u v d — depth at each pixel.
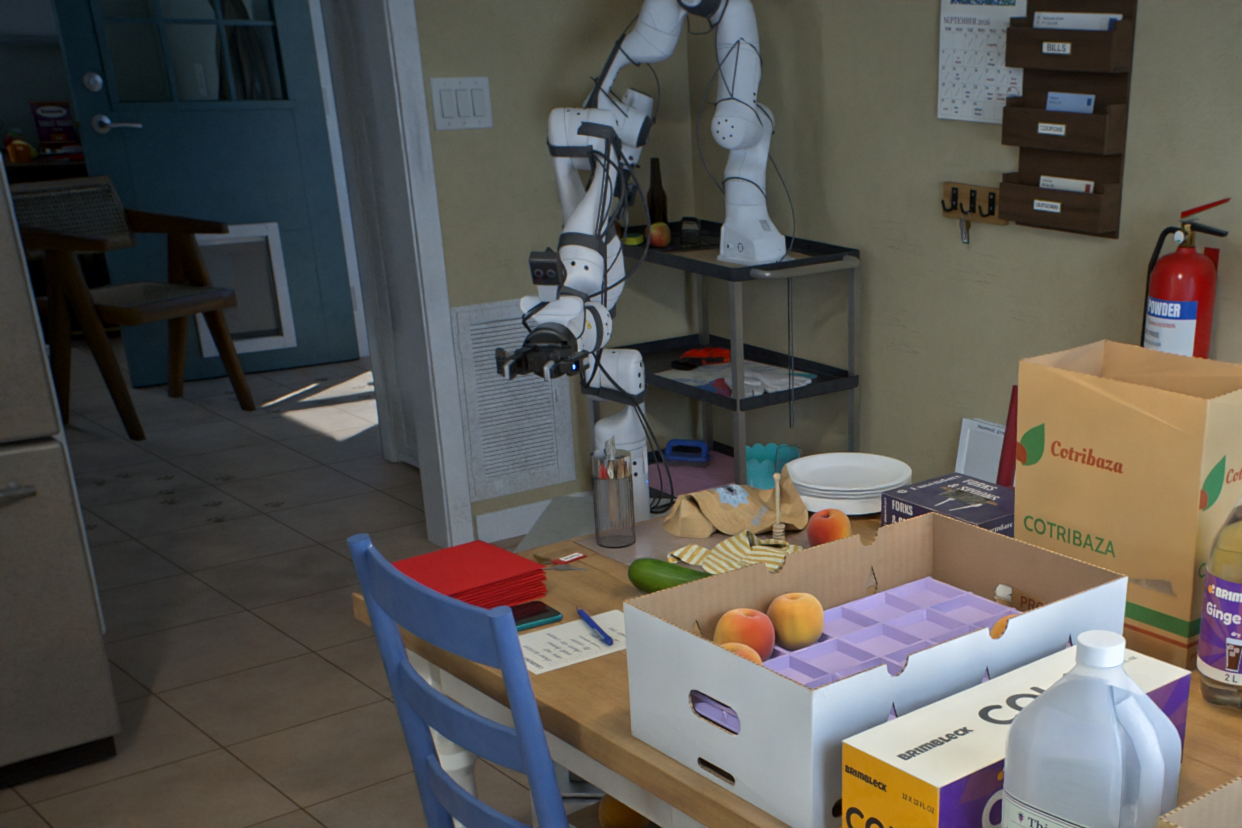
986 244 4.118
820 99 4.434
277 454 5.630
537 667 2.070
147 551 4.706
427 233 4.398
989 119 3.989
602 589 2.334
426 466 4.703
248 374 6.676
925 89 4.139
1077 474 2.106
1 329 3.071
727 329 5.009
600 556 2.464
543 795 1.838
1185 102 3.583
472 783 2.413
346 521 4.977
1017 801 1.464
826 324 4.656
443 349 4.526
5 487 3.152
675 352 4.897
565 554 2.471
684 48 4.793
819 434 4.810
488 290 4.583
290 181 6.543
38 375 3.133
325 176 6.624
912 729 1.623
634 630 1.820
